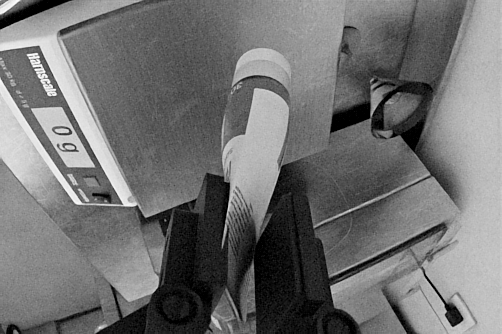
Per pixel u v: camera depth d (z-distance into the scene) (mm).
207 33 404
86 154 503
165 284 91
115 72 394
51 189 617
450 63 616
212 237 102
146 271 947
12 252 2104
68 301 2782
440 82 650
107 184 559
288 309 103
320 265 118
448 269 859
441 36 602
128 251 848
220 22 400
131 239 818
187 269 102
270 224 133
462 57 603
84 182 559
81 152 500
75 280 2599
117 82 404
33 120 452
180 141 510
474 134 644
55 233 2143
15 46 361
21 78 396
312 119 585
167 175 550
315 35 463
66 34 341
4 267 2174
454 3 543
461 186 726
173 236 109
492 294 724
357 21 609
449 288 877
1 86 406
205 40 410
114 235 783
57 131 467
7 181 1715
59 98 421
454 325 840
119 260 862
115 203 602
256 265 137
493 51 535
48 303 2693
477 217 707
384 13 617
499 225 653
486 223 687
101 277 1266
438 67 639
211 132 521
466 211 735
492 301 730
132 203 601
